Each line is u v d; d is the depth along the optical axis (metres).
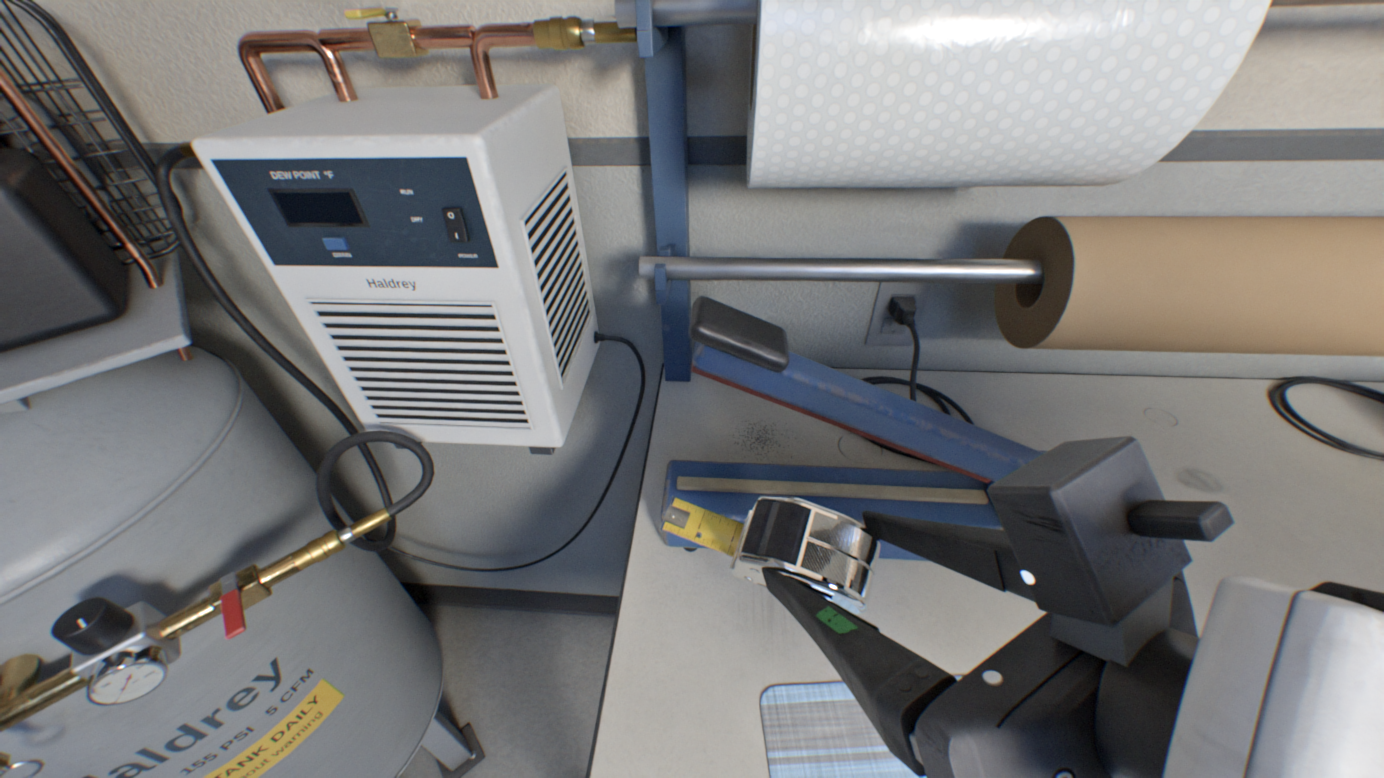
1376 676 0.078
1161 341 0.497
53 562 0.447
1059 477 0.144
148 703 0.550
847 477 0.539
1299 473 0.611
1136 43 0.316
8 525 0.436
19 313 0.453
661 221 0.618
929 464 0.640
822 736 0.417
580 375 0.671
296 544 0.674
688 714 0.435
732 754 0.412
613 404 0.898
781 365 0.393
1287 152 0.557
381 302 0.487
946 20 0.319
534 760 1.166
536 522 1.161
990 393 0.740
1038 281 0.520
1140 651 0.149
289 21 0.560
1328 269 0.449
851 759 0.405
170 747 0.591
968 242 0.656
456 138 0.388
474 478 1.072
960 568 0.261
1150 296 0.465
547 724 1.220
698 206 0.655
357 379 0.561
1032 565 0.153
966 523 0.491
